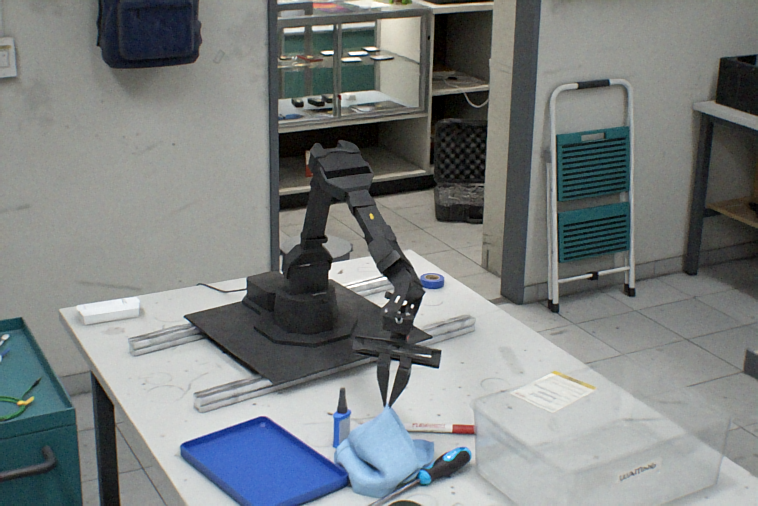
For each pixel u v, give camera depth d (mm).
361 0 5971
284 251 4502
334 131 6383
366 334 2471
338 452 2009
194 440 2079
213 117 3919
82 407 3877
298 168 6105
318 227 2392
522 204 4620
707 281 5028
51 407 2254
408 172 6075
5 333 2562
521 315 4655
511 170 4657
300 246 2422
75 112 3697
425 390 2317
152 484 3448
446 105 6636
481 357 2461
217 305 2690
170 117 3848
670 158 4928
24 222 3722
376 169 6115
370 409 2240
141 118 3803
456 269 5106
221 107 3922
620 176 4723
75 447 2216
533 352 2488
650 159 4877
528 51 4447
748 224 4860
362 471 1970
